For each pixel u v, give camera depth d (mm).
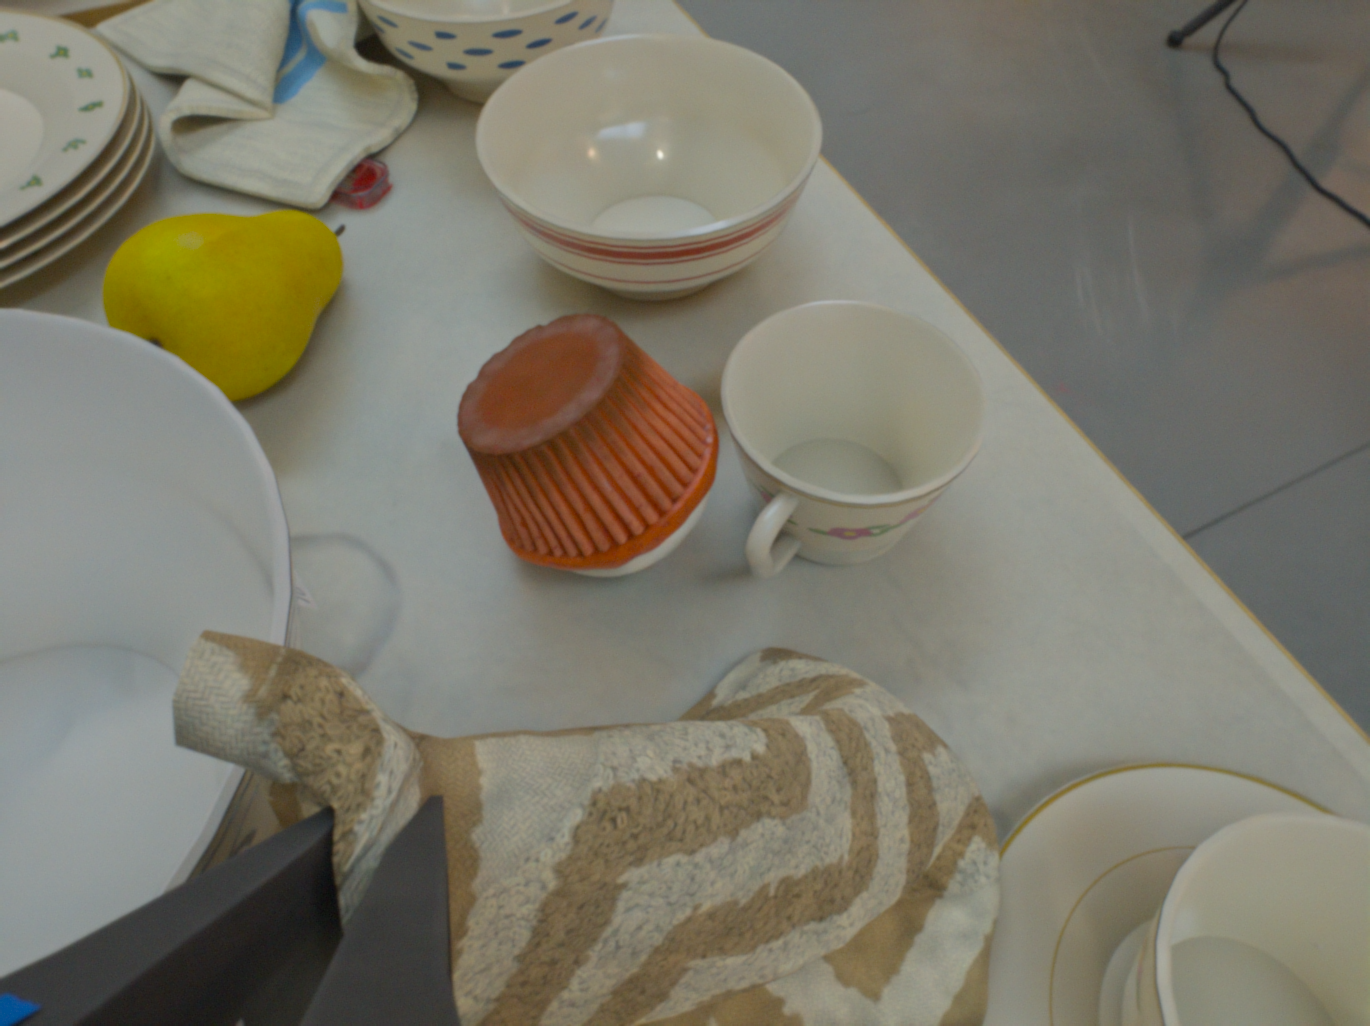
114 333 239
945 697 290
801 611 307
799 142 371
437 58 422
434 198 428
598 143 411
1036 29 1905
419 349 374
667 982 165
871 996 209
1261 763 279
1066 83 1793
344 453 344
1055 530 326
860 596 311
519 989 145
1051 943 238
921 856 214
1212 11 1809
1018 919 240
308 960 104
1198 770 261
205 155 429
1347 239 1535
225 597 268
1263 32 1903
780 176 388
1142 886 248
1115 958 242
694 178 415
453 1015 75
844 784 191
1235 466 1265
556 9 409
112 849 256
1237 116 1734
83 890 250
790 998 204
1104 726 285
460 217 421
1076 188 1607
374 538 323
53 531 281
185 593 277
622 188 415
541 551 281
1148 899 248
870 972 211
